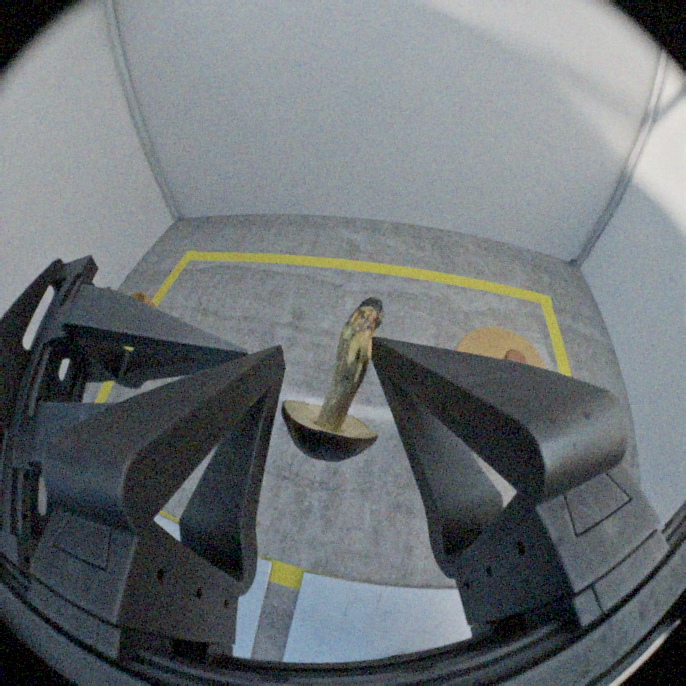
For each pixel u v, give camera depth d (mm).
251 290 576
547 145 400
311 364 472
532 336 490
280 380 92
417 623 237
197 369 102
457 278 580
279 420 418
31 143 205
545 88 291
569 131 346
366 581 285
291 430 83
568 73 234
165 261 665
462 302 541
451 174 549
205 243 694
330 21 283
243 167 626
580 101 273
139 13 177
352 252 634
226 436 68
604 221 467
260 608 253
